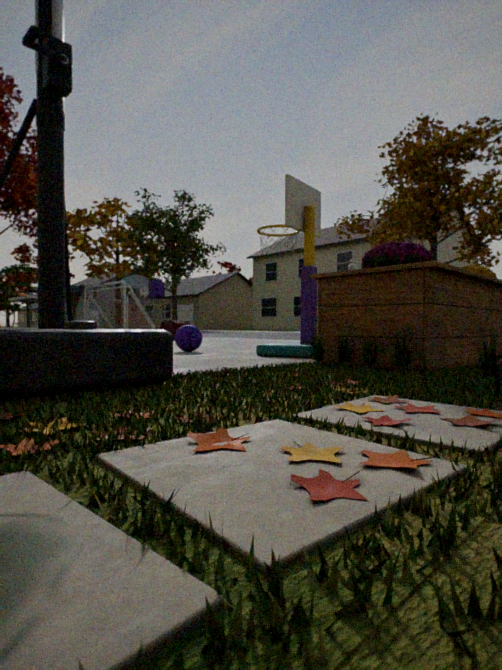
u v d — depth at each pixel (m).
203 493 0.486
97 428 0.813
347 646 0.265
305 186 2.872
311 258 2.843
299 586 0.327
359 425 0.810
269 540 0.380
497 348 2.551
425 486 0.513
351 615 0.294
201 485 0.510
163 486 0.507
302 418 0.905
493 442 0.711
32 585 0.310
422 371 1.845
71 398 1.173
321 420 0.844
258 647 0.264
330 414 0.933
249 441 0.709
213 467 0.576
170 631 0.267
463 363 2.143
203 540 0.396
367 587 0.310
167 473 0.552
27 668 0.236
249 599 0.311
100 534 0.389
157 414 0.892
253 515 0.430
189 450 0.655
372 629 0.281
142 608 0.287
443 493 0.502
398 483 0.521
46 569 0.332
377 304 1.996
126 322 4.800
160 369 1.353
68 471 0.552
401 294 1.909
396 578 0.338
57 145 1.442
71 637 0.260
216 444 0.689
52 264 1.440
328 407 1.015
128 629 0.267
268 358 2.679
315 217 2.992
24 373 1.069
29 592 0.303
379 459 0.612
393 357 1.837
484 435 0.757
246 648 0.263
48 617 0.278
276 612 0.273
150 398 1.092
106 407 1.046
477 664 0.253
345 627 0.282
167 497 0.474
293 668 0.248
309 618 0.291
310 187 2.927
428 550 0.381
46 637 0.260
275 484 0.515
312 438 0.730
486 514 0.455
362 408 1.001
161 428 0.796
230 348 3.917
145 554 0.355
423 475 0.550
